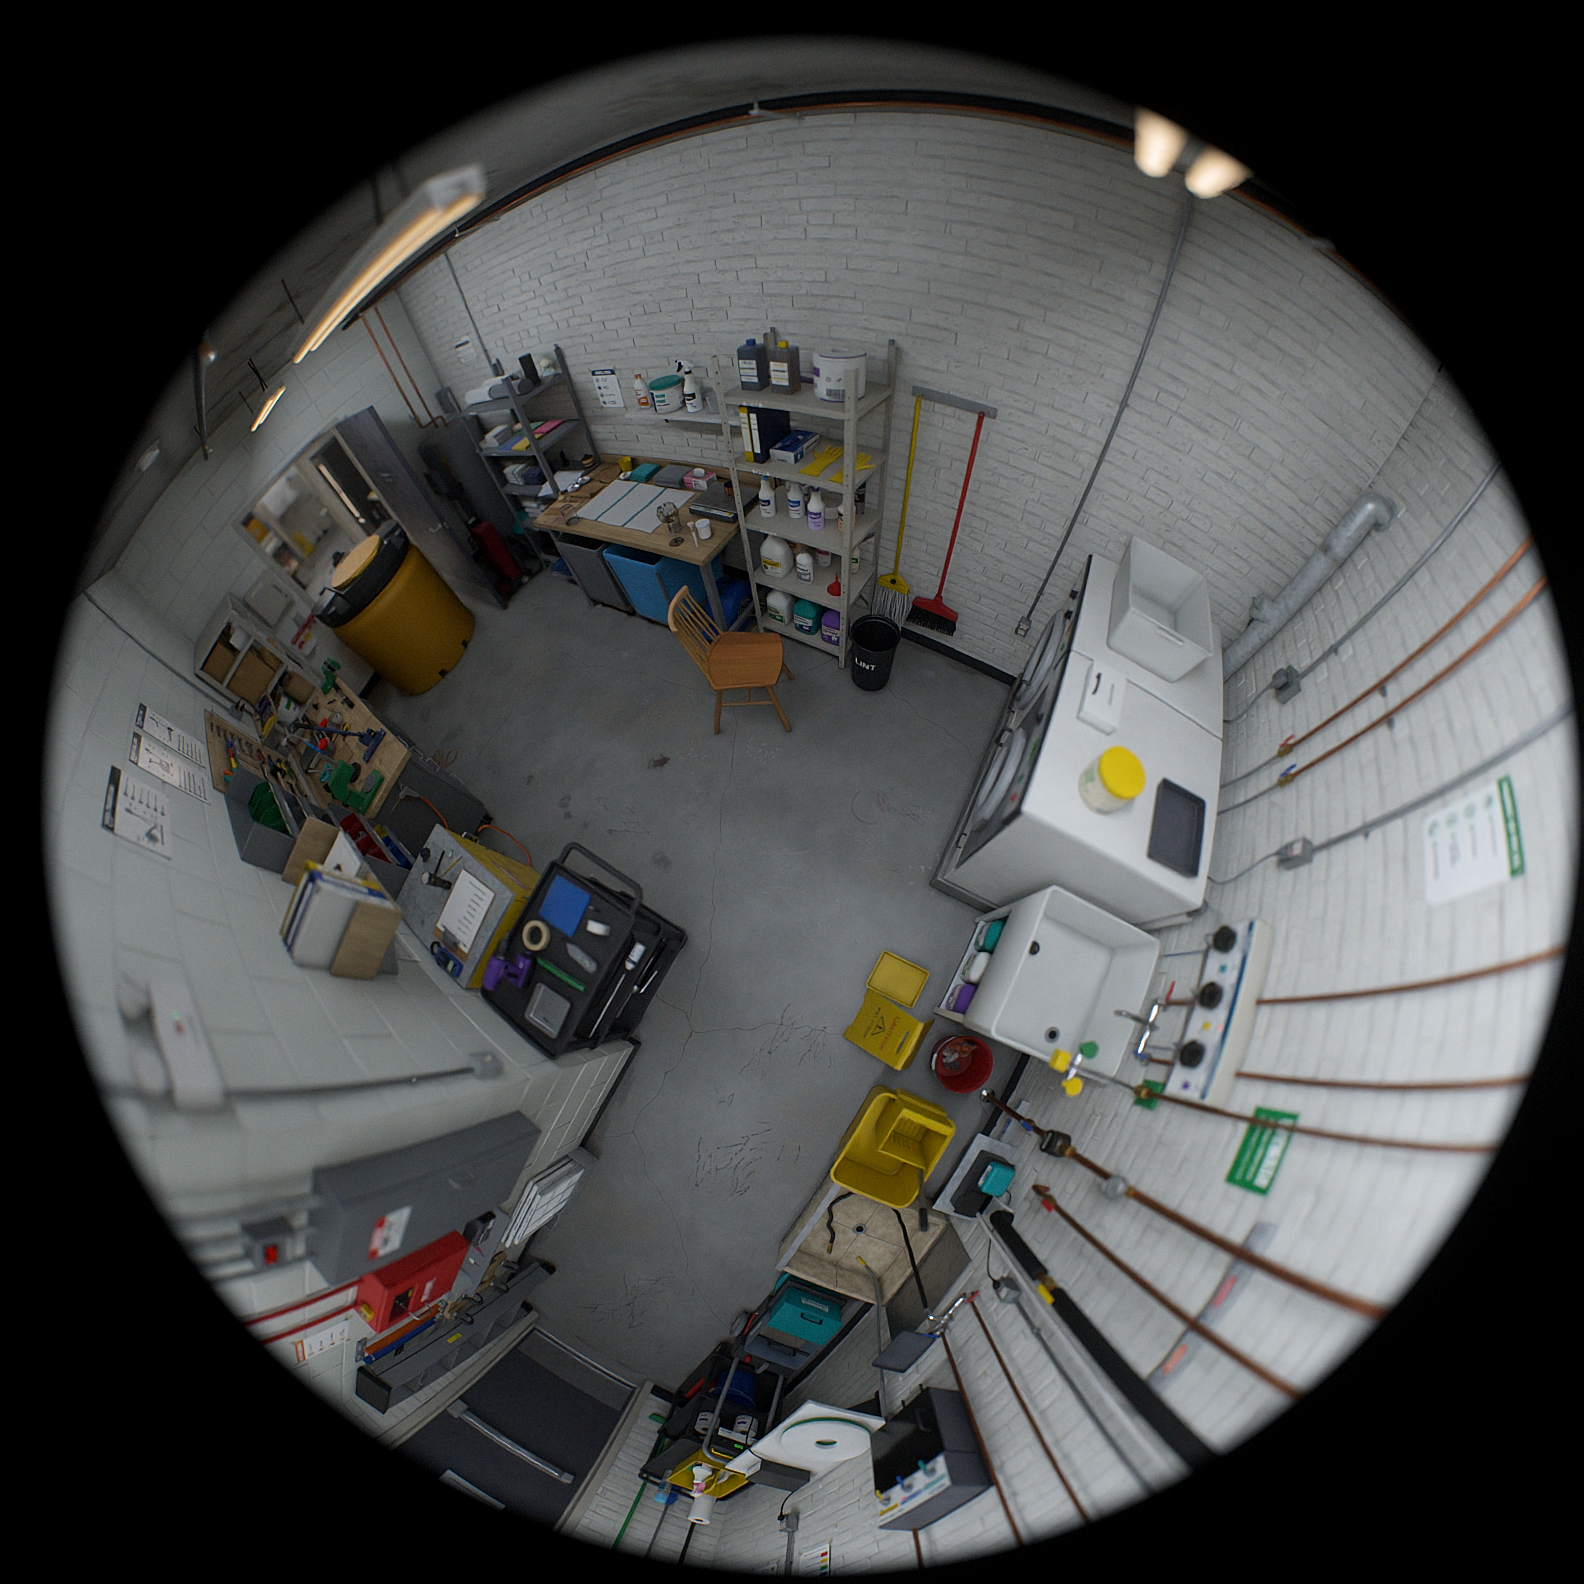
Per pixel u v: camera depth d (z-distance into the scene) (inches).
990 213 23.87
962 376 50.86
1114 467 51.16
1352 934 22.62
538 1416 26.67
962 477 68.27
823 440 71.90
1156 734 52.96
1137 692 55.29
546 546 128.62
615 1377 49.88
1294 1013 26.14
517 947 60.47
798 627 109.48
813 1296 57.67
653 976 82.76
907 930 91.42
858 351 47.87
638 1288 63.01
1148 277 22.04
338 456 97.12
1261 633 48.44
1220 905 46.25
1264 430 29.67
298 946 28.21
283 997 23.03
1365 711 26.90
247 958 21.54
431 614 105.25
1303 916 30.38
